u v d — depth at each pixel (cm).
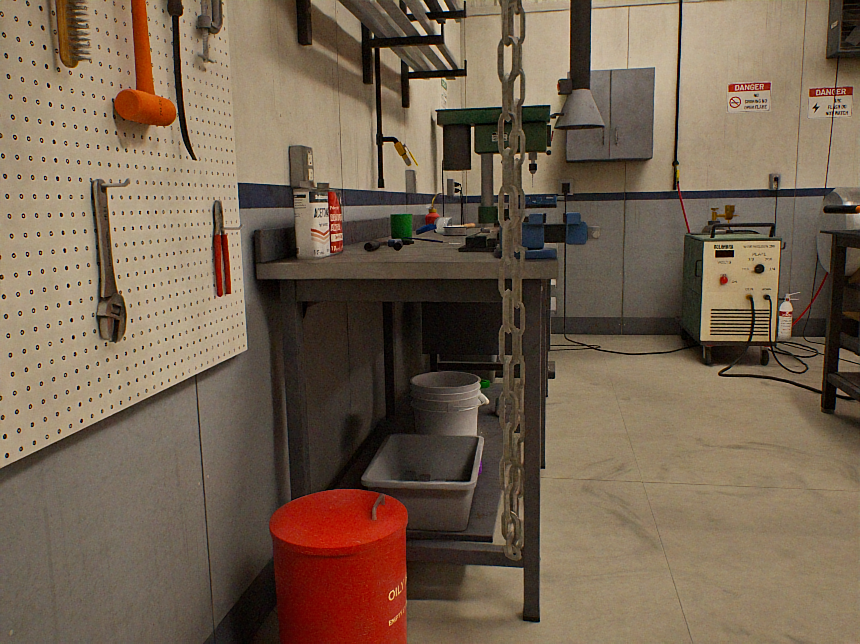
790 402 373.8
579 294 571.3
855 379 335.3
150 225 127.1
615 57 539.2
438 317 344.4
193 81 141.8
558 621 183.2
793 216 537.1
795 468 283.0
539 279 169.3
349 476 229.5
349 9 232.5
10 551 98.4
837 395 380.2
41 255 100.1
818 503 250.3
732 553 216.4
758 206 538.9
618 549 220.3
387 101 316.7
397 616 156.0
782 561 211.0
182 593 144.2
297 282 179.9
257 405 180.1
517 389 72.3
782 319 534.4
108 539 120.0
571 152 523.5
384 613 152.2
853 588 195.7
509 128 422.3
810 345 515.6
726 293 449.5
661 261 556.9
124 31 119.0
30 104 97.8
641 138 514.0
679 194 529.5
